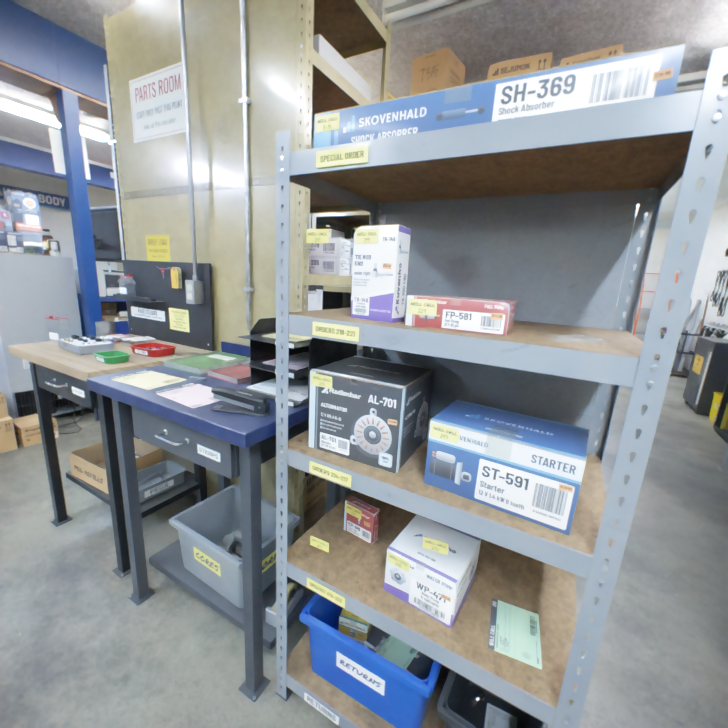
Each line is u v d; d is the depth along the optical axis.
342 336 0.768
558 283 0.951
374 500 1.293
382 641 1.129
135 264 1.870
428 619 0.847
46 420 1.683
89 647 1.226
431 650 0.801
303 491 1.640
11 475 2.176
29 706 1.054
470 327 0.691
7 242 2.783
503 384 1.065
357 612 0.893
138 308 1.925
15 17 2.194
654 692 1.187
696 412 4.073
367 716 0.992
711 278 5.768
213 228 1.588
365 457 0.856
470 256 1.048
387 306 0.775
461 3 1.878
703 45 2.212
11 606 1.355
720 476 2.666
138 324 1.953
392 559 0.888
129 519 1.325
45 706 1.056
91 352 1.509
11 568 1.521
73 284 2.851
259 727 1.036
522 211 0.963
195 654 1.223
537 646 0.796
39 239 4.214
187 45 1.478
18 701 1.064
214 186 1.538
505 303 0.662
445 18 2.111
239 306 1.593
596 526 0.679
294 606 1.266
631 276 0.874
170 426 1.055
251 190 1.445
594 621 0.617
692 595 1.583
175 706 1.074
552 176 0.783
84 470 1.734
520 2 1.961
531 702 0.703
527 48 2.332
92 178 5.486
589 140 0.509
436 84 2.404
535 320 0.993
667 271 0.490
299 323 0.824
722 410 3.512
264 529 1.508
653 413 0.525
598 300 0.914
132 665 1.178
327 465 0.857
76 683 1.119
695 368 4.285
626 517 0.566
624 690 1.188
